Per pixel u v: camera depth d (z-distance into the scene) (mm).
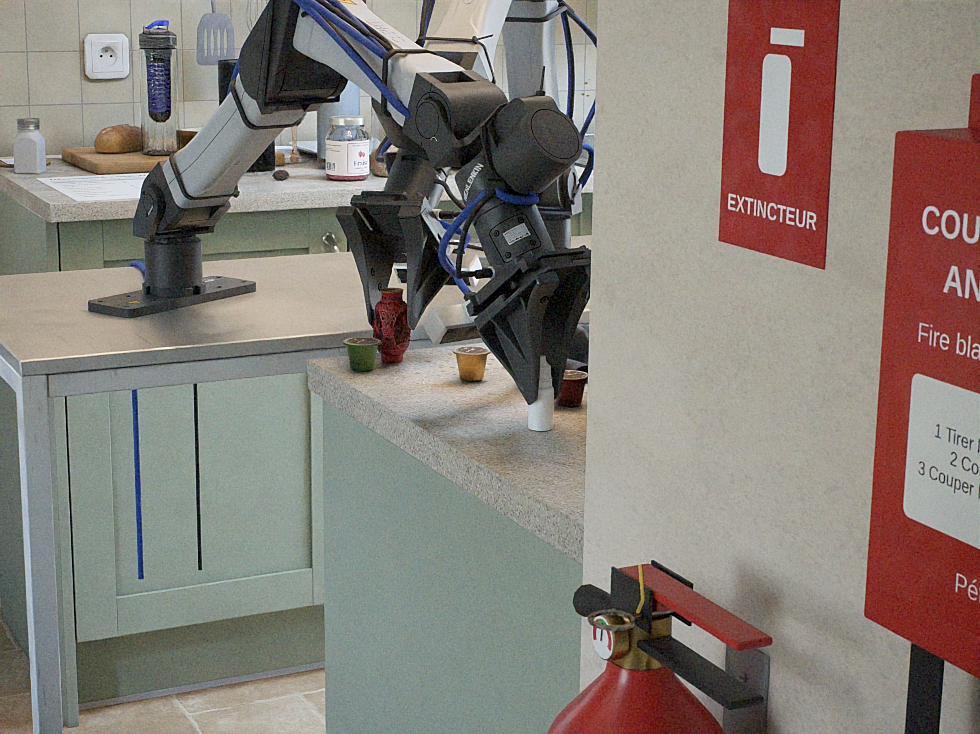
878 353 894
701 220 1031
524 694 1374
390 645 1622
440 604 1508
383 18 3599
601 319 1149
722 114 1002
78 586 2966
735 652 1032
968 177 755
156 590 3038
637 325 1108
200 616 3077
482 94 1528
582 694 1000
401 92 1548
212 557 3072
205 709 3094
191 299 1919
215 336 1772
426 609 1537
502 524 1382
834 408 932
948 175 766
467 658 1467
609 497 1161
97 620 2994
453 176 3162
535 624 1345
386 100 1572
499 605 1401
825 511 947
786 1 936
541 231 1491
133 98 3407
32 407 1674
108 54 3367
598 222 1142
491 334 1511
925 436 796
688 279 1050
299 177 3121
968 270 760
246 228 2964
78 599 2971
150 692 3134
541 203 2091
